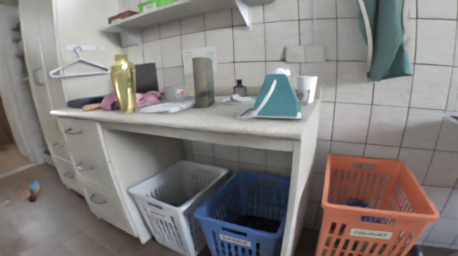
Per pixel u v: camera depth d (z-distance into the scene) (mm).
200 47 1059
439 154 729
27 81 1911
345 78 820
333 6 734
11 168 1980
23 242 940
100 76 1208
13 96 1833
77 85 1080
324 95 883
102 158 855
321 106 905
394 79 732
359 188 942
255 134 467
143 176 1045
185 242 906
